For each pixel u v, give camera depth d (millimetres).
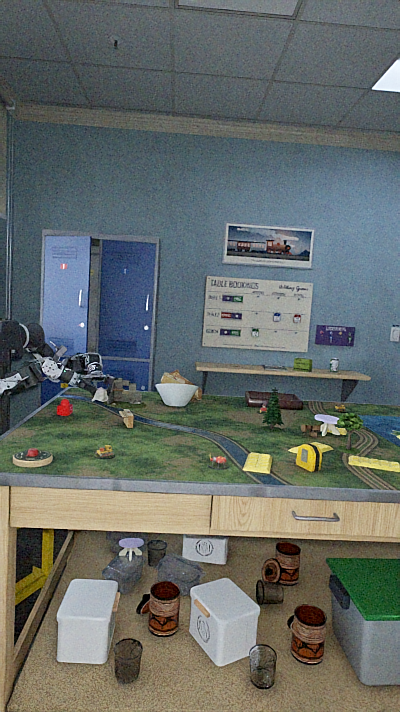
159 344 3796
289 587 1914
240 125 3574
